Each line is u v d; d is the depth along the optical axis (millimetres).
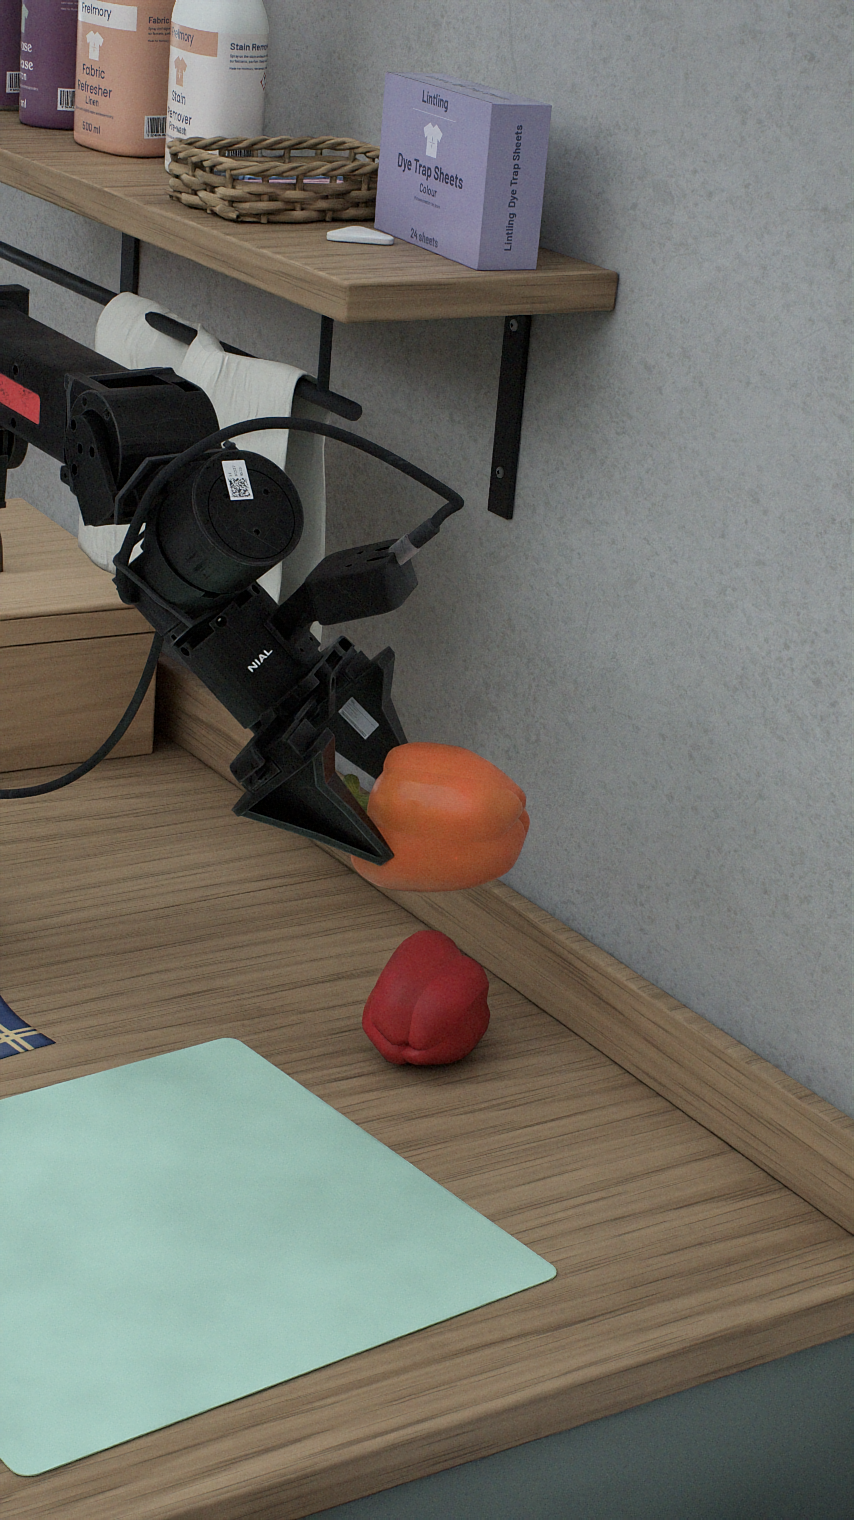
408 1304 1368
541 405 1680
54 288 2275
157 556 1294
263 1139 1519
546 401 1675
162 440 1330
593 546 1653
